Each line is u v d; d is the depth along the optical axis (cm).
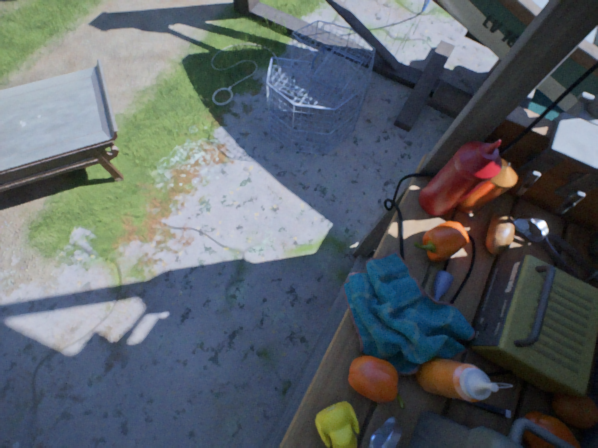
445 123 183.1
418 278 67.3
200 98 185.0
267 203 160.7
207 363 132.3
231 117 180.4
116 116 178.5
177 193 161.4
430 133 180.1
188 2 216.1
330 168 169.5
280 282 145.8
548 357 52.2
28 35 200.3
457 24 215.3
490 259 69.4
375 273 64.2
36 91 141.9
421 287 68.6
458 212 73.4
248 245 152.1
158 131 175.3
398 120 176.8
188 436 122.5
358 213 160.0
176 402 126.7
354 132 178.9
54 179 162.5
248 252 150.8
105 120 137.0
